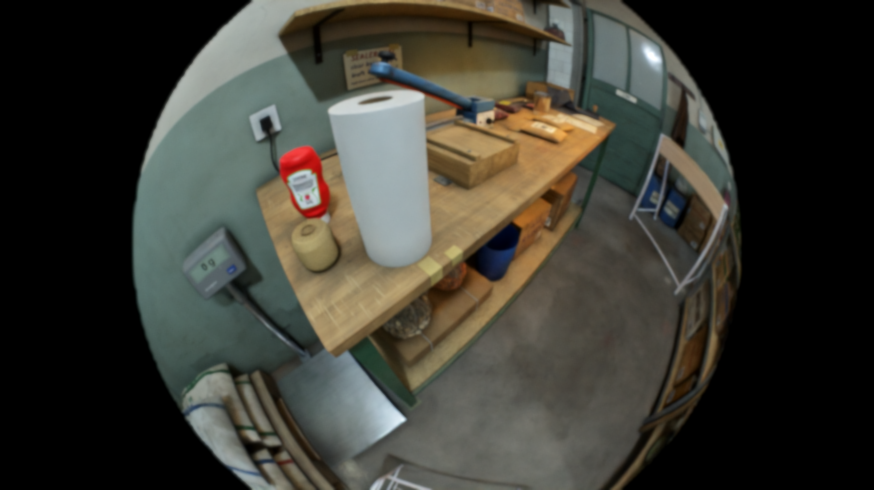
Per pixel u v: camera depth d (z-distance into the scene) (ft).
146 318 0.718
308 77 1.680
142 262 0.745
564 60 6.173
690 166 2.862
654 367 2.803
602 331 3.633
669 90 3.353
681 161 3.180
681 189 4.619
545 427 2.628
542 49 3.741
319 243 1.060
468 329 3.327
